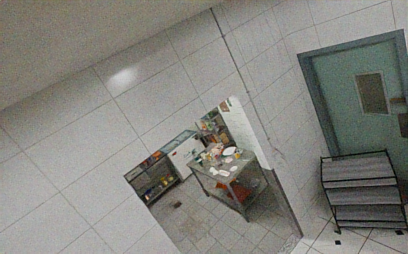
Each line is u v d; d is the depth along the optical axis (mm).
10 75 732
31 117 1437
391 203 2284
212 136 5356
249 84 2345
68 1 444
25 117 1421
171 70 1898
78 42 783
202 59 2043
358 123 2723
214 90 2129
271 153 2577
